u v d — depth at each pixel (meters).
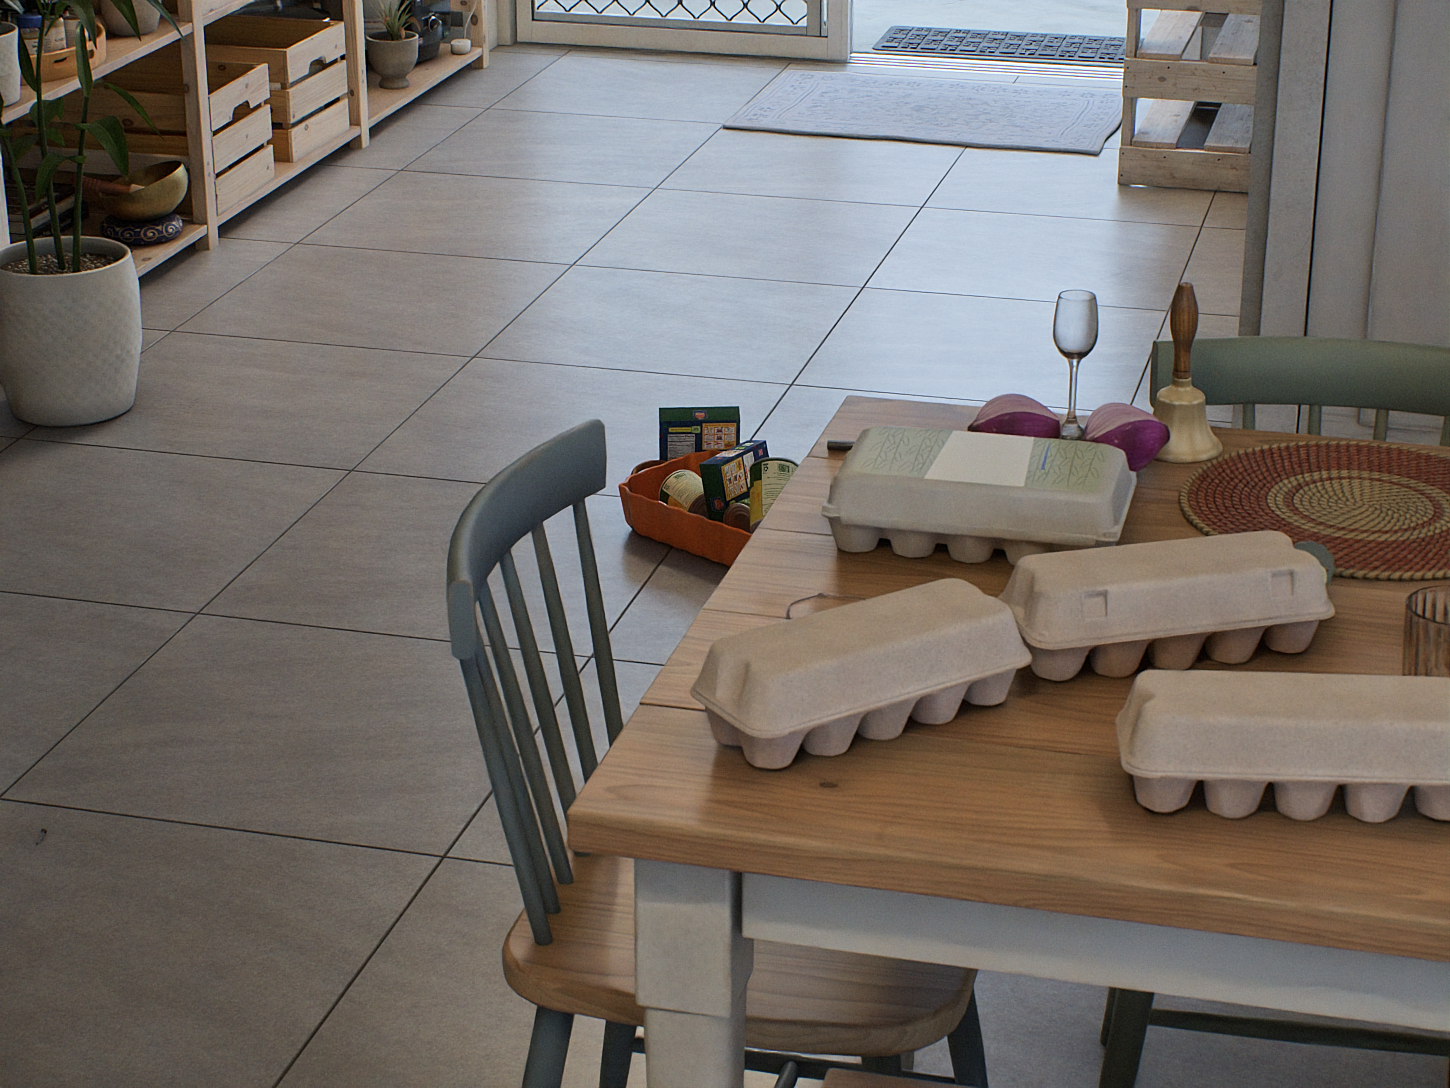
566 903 2.462
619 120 6.863
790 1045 2.291
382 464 4.711
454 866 3.447
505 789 2.331
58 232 4.852
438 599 4.195
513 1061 3.051
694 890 2.021
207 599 4.195
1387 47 4.207
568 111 6.946
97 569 4.300
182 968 3.228
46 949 3.267
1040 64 7.409
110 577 4.271
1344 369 2.777
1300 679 1.992
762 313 5.463
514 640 4.060
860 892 1.997
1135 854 1.922
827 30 7.399
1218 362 2.779
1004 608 2.108
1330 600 2.318
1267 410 4.444
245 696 3.889
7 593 4.215
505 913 3.343
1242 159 6.222
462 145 6.643
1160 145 6.262
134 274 4.876
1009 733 2.093
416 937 3.292
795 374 5.132
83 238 4.964
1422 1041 2.779
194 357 5.220
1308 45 4.221
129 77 6.154
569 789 2.521
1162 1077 3.022
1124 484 2.418
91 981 3.202
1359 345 2.768
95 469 4.690
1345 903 1.861
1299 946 1.924
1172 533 2.452
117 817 3.564
